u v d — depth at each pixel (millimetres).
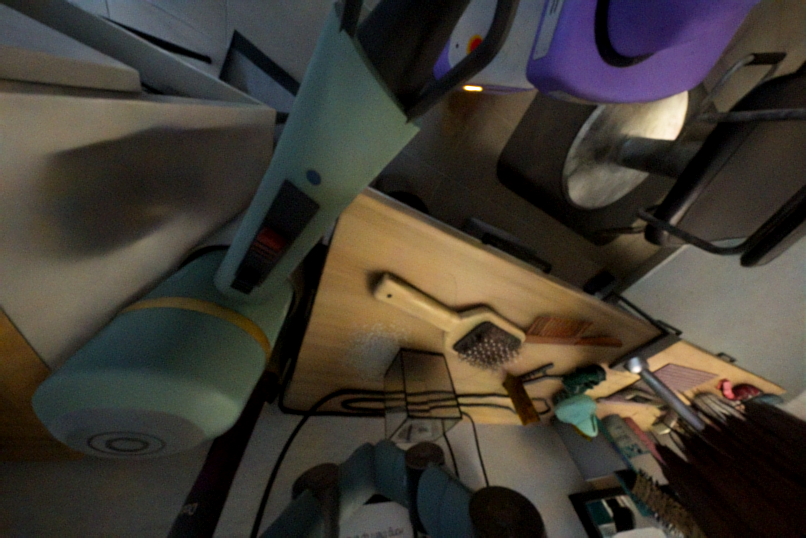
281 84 694
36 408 89
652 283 1400
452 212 1051
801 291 958
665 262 1370
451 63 535
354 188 81
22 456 195
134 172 186
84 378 86
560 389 445
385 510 309
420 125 72
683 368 461
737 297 1101
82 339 185
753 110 495
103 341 97
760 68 859
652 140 828
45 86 130
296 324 342
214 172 289
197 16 596
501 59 543
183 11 587
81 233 161
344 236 174
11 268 131
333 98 56
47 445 189
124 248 198
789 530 201
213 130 264
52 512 206
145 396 92
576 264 1387
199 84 366
